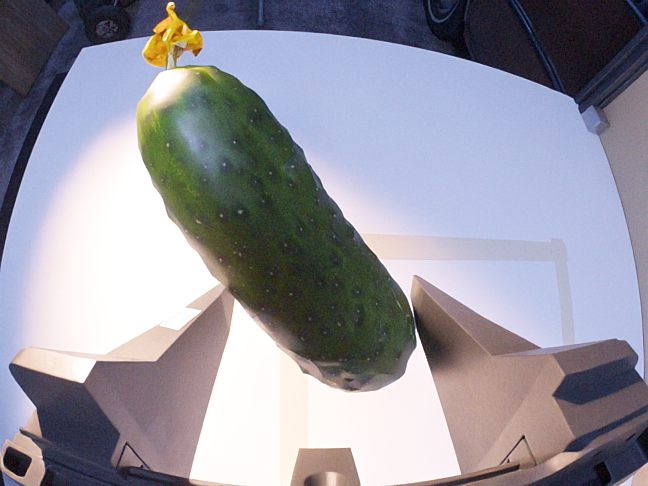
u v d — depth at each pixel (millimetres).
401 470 255
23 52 1003
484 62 1010
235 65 360
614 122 388
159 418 70
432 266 315
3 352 229
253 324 280
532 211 353
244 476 239
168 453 72
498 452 63
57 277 264
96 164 303
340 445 257
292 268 92
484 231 334
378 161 341
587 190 383
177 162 80
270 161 89
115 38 1189
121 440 53
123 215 291
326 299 97
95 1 1355
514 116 398
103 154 307
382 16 1479
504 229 339
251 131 86
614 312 332
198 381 92
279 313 97
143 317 268
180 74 81
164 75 83
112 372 55
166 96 78
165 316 271
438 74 398
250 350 273
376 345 104
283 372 271
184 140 78
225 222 85
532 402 54
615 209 385
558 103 432
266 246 89
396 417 270
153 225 293
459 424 85
